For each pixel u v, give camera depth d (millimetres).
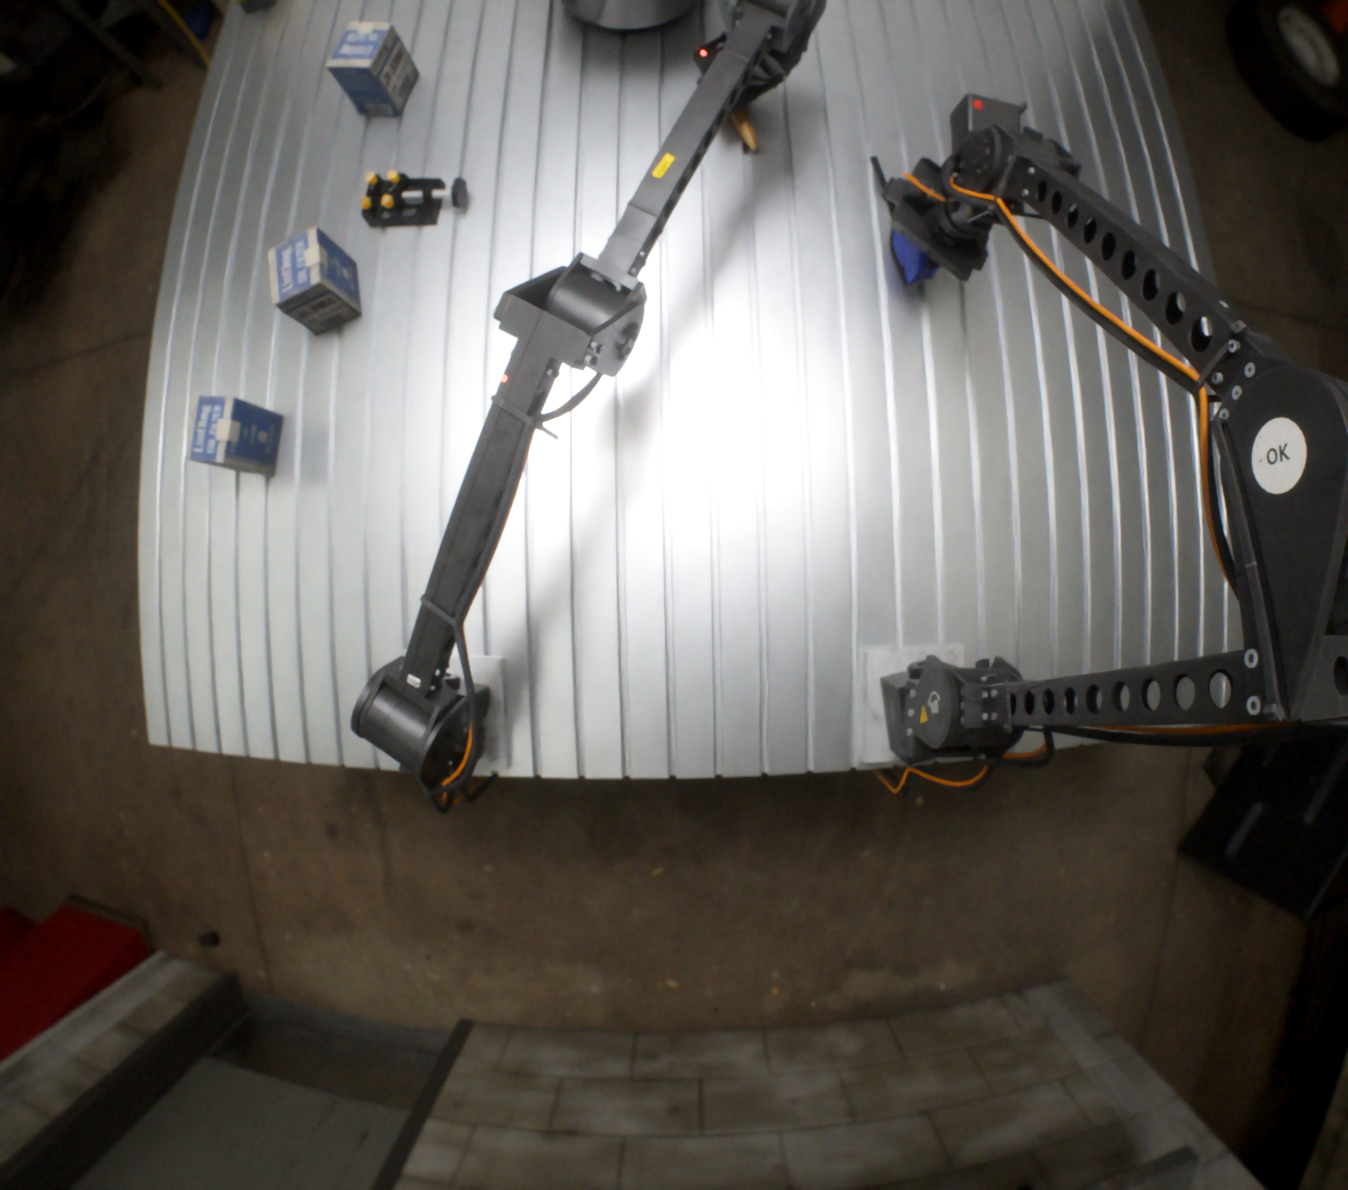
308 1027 1613
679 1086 1384
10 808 1618
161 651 702
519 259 700
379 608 700
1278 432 172
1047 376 700
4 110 1618
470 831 1618
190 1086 1206
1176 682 286
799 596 700
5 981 1149
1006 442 700
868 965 1618
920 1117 1190
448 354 712
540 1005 1618
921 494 700
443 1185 1001
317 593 700
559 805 1618
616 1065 1465
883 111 700
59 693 1618
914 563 700
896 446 701
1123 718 299
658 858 1618
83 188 1618
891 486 700
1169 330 261
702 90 484
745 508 700
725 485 700
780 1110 1278
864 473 700
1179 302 700
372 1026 1614
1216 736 274
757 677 700
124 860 1618
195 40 1481
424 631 491
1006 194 414
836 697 700
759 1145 1168
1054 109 700
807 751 712
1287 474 169
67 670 1618
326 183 705
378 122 700
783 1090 1349
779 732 700
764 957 1618
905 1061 1400
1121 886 1618
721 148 700
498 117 700
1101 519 700
